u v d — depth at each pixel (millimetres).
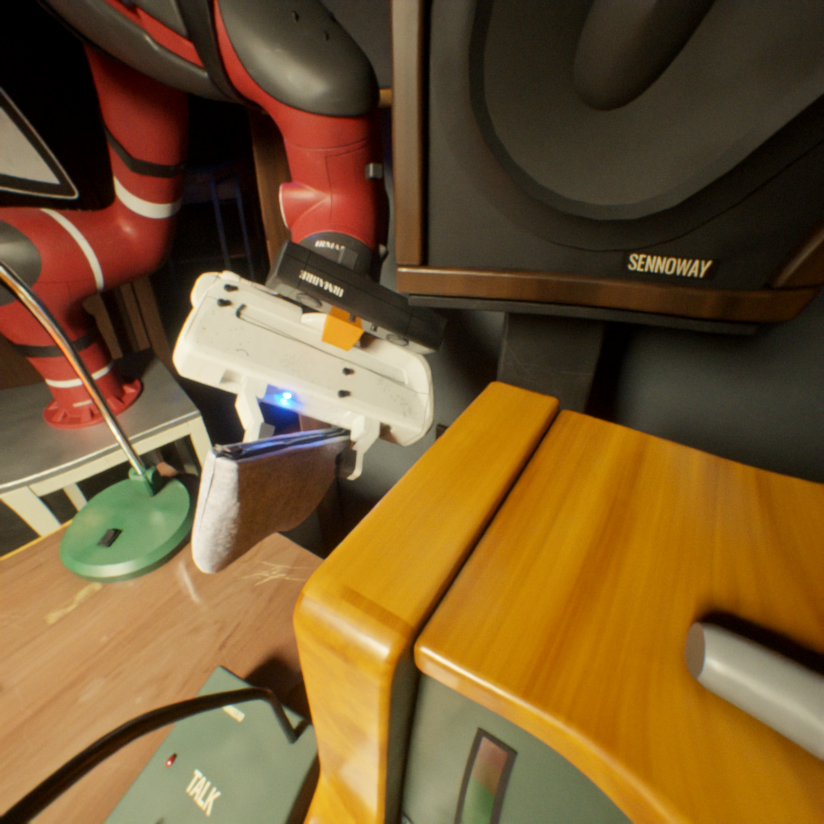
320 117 313
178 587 410
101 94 624
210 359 280
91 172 1236
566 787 98
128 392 943
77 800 297
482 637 97
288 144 344
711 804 76
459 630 99
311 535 1408
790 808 78
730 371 471
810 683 79
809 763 82
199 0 302
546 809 105
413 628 97
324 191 367
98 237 720
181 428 888
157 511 464
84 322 813
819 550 115
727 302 213
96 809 292
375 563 109
